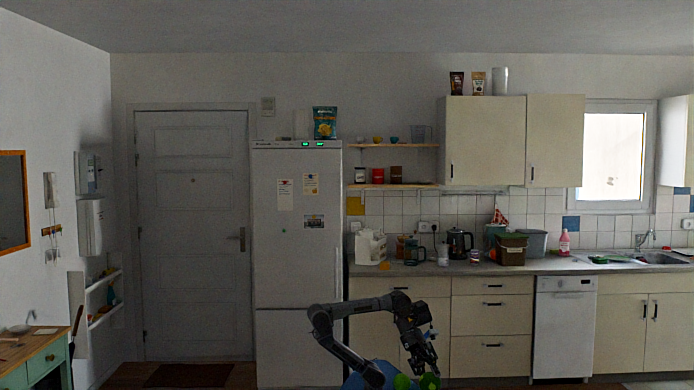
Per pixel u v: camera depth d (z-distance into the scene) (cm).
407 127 401.5
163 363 410.3
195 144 398.9
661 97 404.4
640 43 356.5
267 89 396.1
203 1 256.1
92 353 358.8
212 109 395.6
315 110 368.8
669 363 364.1
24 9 263.4
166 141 398.1
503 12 278.6
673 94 404.4
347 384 189.6
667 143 396.3
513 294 356.4
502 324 358.0
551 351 357.9
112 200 396.0
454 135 369.9
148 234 404.5
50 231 301.2
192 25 305.8
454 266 362.7
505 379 367.6
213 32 325.0
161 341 412.3
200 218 404.3
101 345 373.4
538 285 352.7
